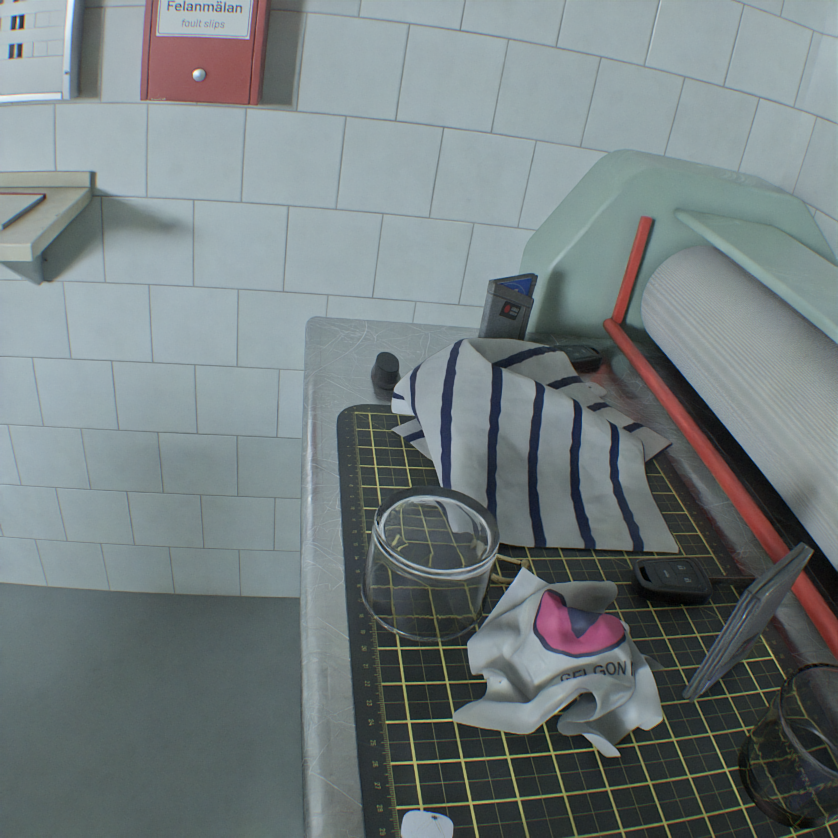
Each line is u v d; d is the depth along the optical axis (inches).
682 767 14.01
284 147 40.04
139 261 42.55
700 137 43.03
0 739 43.63
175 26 32.41
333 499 20.20
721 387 25.05
